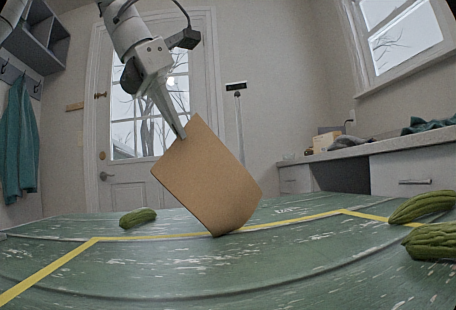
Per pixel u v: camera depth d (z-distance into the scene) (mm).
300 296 185
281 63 1906
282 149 1869
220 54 1841
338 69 1750
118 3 355
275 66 1897
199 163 441
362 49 1448
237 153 1821
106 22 366
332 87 1888
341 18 1527
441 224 152
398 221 301
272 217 568
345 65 1640
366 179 1370
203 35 1820
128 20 364
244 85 916
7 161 1023
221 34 1851
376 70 1360
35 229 485
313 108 1923
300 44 1942
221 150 479
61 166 1630
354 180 1356
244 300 195
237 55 1859
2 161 995
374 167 750
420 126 615
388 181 672
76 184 1644
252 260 297
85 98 1665
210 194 431
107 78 1716
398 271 170
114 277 249
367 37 1365
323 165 1330
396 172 629
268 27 1910
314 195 869
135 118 1741
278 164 1774
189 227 544
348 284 183
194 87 1805
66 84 1659
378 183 729
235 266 283
